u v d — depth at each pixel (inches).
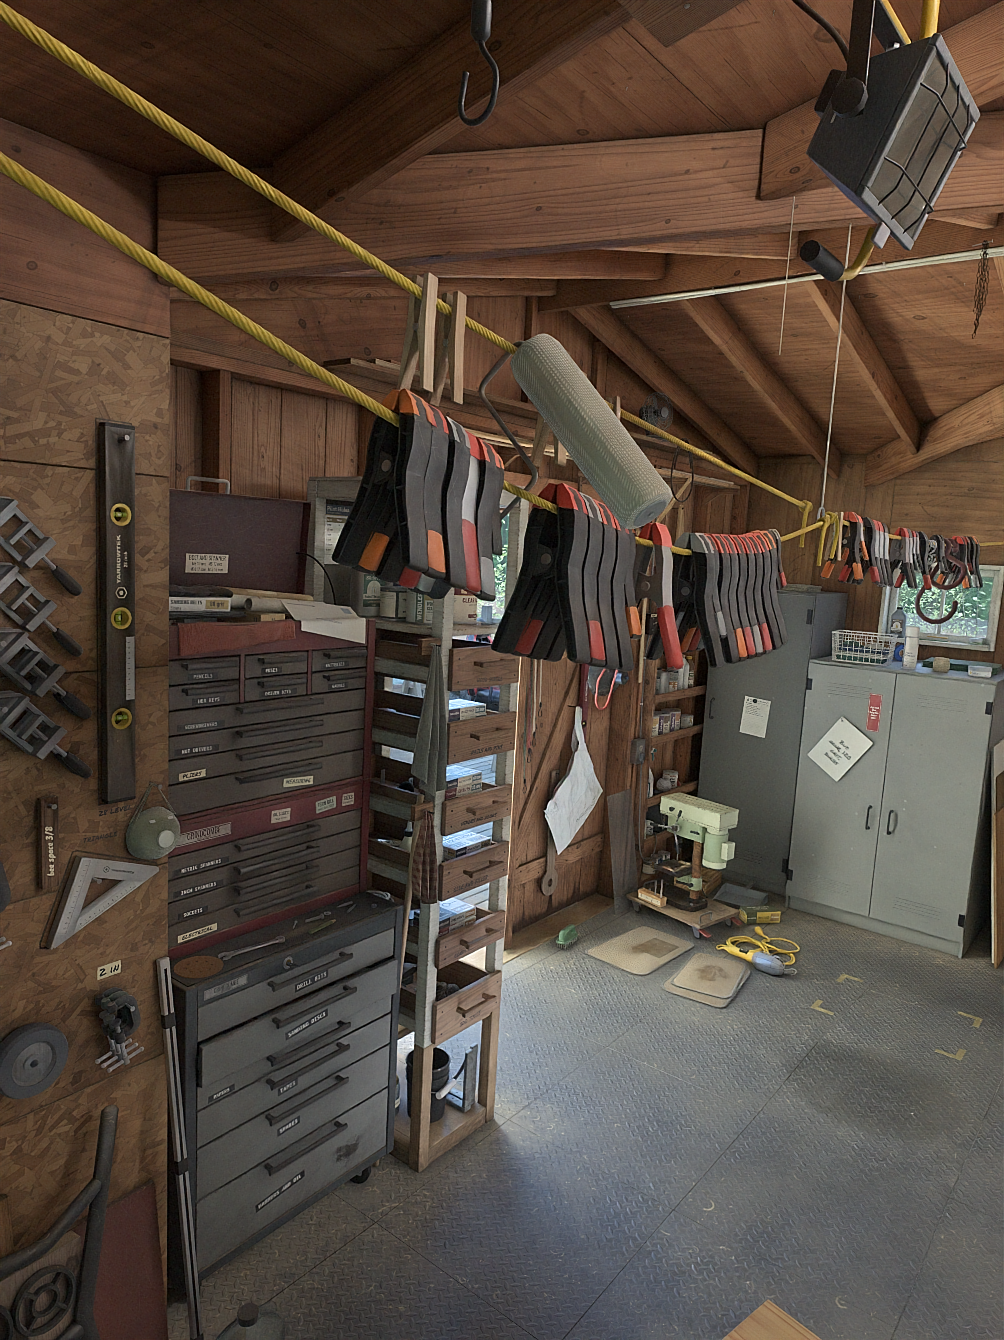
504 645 40.64
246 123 61.05
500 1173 106.46
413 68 56.64
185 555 93.84
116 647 66.72
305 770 91.60
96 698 66.97
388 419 30.19
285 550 103.70
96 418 64.31
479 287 132.26
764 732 198.88
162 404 68.13
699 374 179.14
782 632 61.63
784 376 172.32
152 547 68.96
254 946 86.93
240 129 61.58
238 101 58.78
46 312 60.77
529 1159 109.18
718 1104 122.29
